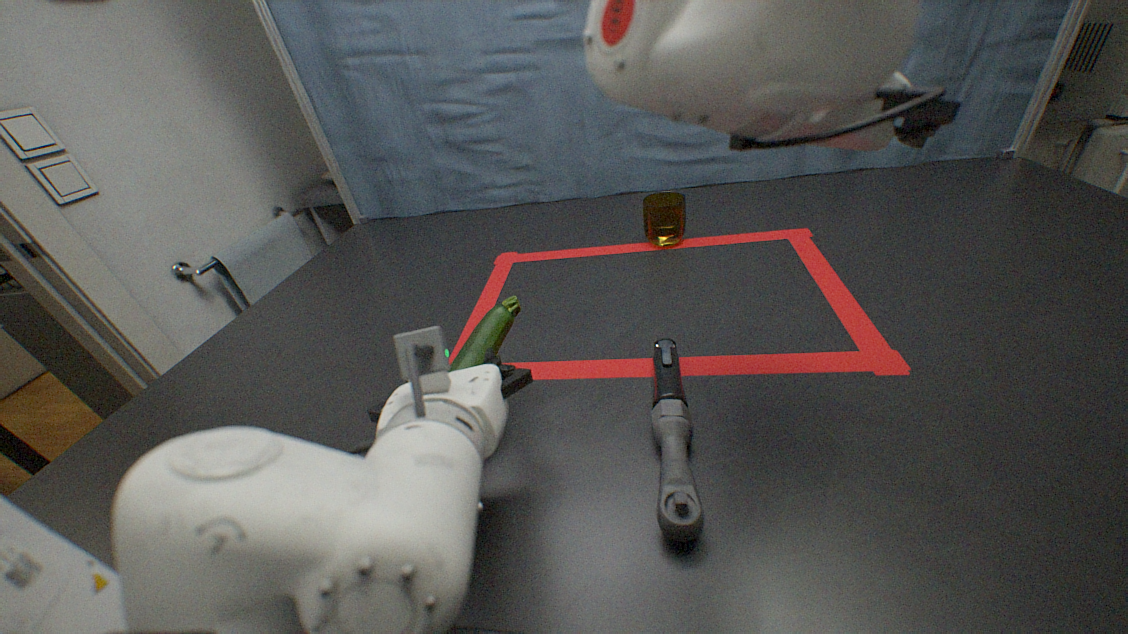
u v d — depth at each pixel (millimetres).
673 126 976
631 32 208
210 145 1186
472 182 1108
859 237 736
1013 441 397
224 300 1202
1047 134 1093
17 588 182
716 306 636
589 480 430
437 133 1054
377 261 963
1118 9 1041
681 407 442
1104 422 399
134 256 996
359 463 217
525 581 361
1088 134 1094
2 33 807
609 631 323
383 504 195
